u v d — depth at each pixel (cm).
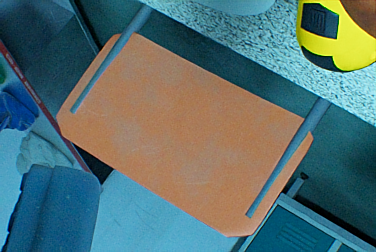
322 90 79.9
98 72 135.1
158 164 127.1
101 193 404.5
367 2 35.0
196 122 127.7
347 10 36.6
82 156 412.2
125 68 134.5
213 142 125.5
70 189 12.0
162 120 129.5
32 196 11.8
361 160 295.3
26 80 311.1
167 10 87.4
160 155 127.5
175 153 126.8
